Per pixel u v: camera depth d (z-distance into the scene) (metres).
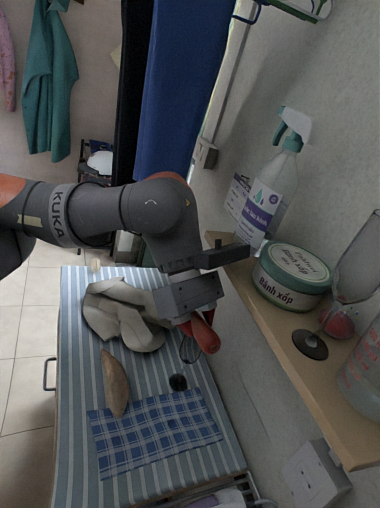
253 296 0.532
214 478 0.729
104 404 0.789
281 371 0.701
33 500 1.263
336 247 0.582
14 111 2.522
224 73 1.019
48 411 1.516
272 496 0.709
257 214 0.614
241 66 0.924
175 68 0.659
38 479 1.307
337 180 0.587
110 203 0.553
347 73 0.579
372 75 0.533
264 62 0.819
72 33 2.386
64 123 2.554
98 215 0.566
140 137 0.752
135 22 0.708
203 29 0.644
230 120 0.967
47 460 1.359
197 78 0.681
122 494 0.649
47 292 2.142
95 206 0.568
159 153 0.722
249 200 0.633
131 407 0.800
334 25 0.616
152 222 0.540
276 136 0.591
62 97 2.446
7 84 2.370
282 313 0.516
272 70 0.786
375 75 0.529
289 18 0.738
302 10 0.575
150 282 1.234
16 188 0.613
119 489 0.654
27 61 2.286
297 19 0.713
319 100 0.638
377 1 0.547
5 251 0.675
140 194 0.539
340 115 0.588
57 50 2.302
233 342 0.887
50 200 0.606
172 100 0.685
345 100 0.579
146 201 0.536
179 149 0.732
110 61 2.558
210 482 0.729
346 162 0.571
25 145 2.719
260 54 0.837
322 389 0.406
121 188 0.556
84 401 0.781
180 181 0.594
